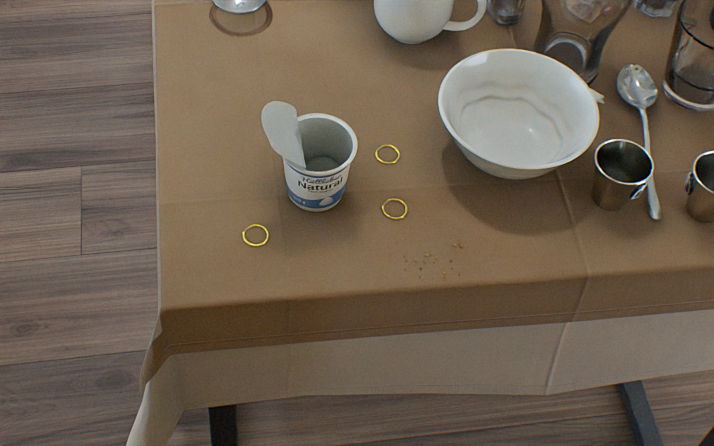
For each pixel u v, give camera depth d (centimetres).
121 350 164.9
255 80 100.4
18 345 164.9
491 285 86.9
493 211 91.3
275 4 107.3
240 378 95.2
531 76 95.4
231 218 90.0
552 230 90.2
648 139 95.1
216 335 87.8
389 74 101.4
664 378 164.5
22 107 196.5
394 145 95.8
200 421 157.7
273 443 155.8
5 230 178.7
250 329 87.7
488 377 99.1
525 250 88.8
